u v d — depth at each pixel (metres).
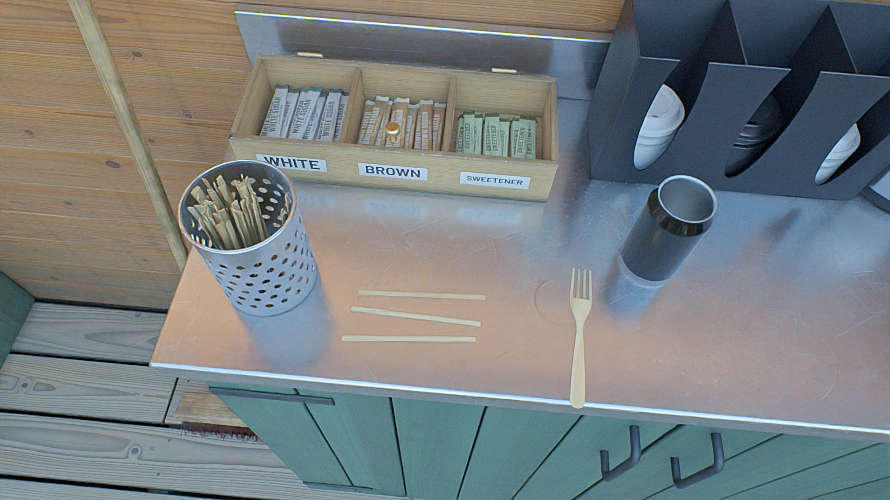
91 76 0.869
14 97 0.922
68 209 1.197
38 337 1.545
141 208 1.170
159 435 1.425
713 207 0.568
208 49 0.806
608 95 0.675
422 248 0.668
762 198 0.720
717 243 0.684
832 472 0.780
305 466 1.069
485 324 0.622
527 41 0.723
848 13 0.630
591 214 0.700
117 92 0.748
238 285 0.559
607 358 0.606
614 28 0.723
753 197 0.720
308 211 0.690
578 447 0.781
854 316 0.640
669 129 0.675
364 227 0.681
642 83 0.592
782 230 0.696
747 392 0.592
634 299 0.642
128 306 1.604
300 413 0.753
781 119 0.680
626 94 0.606
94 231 1.265
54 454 1.395
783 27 0.651
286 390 0.671
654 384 0.593
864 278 0.665
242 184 0.532
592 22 0.718
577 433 0.722
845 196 0.714
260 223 0.552
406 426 0.764
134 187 1.108
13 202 1.192
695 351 0.613
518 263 0.662
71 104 0.925
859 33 0.650
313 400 0.686
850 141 0.679
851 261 0.676
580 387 0.588
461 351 0.605
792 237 0.691
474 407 0.666
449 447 0.844
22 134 1.000
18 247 1.360
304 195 0.702
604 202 0.710
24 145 1.026
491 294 0.640
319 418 0.767
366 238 0.673
